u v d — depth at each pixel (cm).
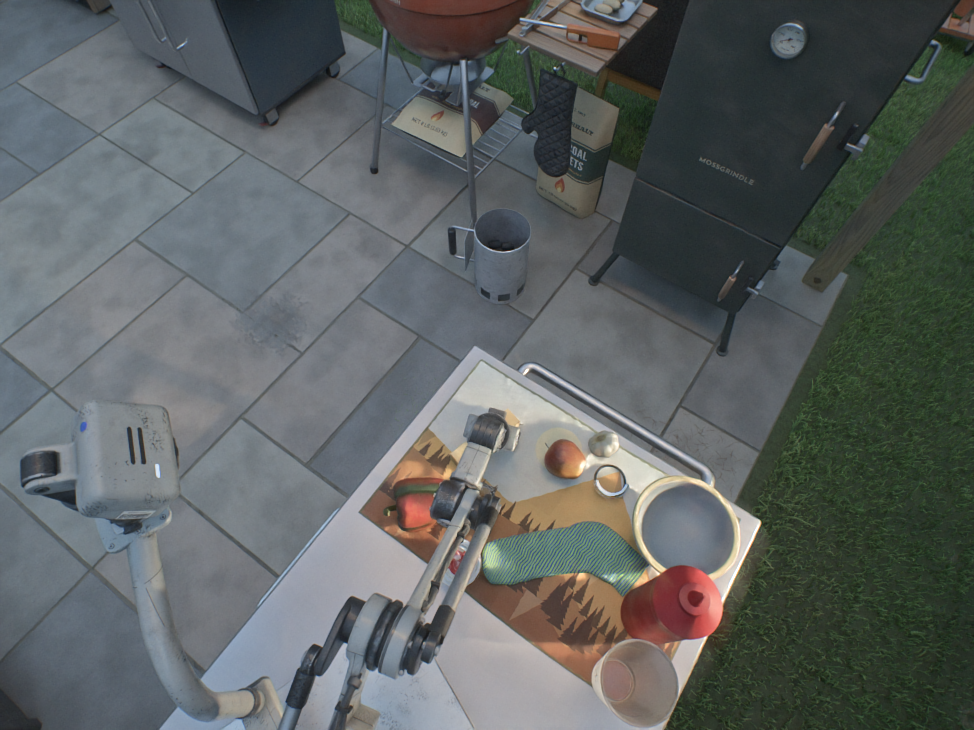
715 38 129.9
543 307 215.8
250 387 198.0
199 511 178.5
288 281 218.8
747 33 125.3
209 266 221.4
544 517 89.5
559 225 234.1
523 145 254.9
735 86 135.2
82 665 158.4
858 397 199.2
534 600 84.0
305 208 235.7
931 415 197.4
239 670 79.3
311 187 241.2
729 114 141.1
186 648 160.7
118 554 171.9
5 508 177.7
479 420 75.2
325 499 180.8
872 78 117.9
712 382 202.2
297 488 182.2
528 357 205.6
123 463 46.0
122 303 213.0
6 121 255.8
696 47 133.8
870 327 213.6
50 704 154.1
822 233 234.4
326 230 230.6
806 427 192.2
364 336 208.2
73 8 294.6
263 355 203.9
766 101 133.6
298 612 82.8
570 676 79.7
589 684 79.2
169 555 172.1
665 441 102.3
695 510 88.2
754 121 138.7
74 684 156.3
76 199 235.6
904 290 221.7
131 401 194.8
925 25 106.7
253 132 255.6
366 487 91.4
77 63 274.8
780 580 169.8
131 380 198.4
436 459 93.6
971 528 178.6
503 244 209.4
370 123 259.6
